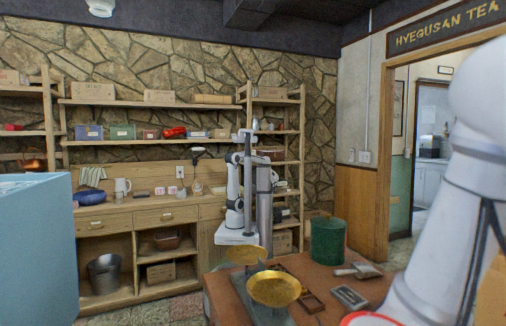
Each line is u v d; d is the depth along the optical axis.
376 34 2.612
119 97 2.285
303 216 2.919
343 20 2.935
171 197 2.202
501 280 0.519
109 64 2.231
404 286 0.428
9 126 1.815
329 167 3.230
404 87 3.117
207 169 2.604
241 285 0.770
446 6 1.995
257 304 0.701
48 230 1.349
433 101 5.015
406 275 0.436
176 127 2.421
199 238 2.173
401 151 3.214
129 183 2.236
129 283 2.215
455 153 0.373
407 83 3.160
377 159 2.659
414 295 0.409
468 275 0.327
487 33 1.752
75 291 1.657
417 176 4.797
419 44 2.196
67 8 2.041
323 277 0.901
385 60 2.525
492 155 0.319
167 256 2.115
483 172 0.334
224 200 2.234
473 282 0.323
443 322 0.378
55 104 2.106
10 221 1.056
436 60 3.330
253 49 2.725
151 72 2.360
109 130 2.286
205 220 2.183
